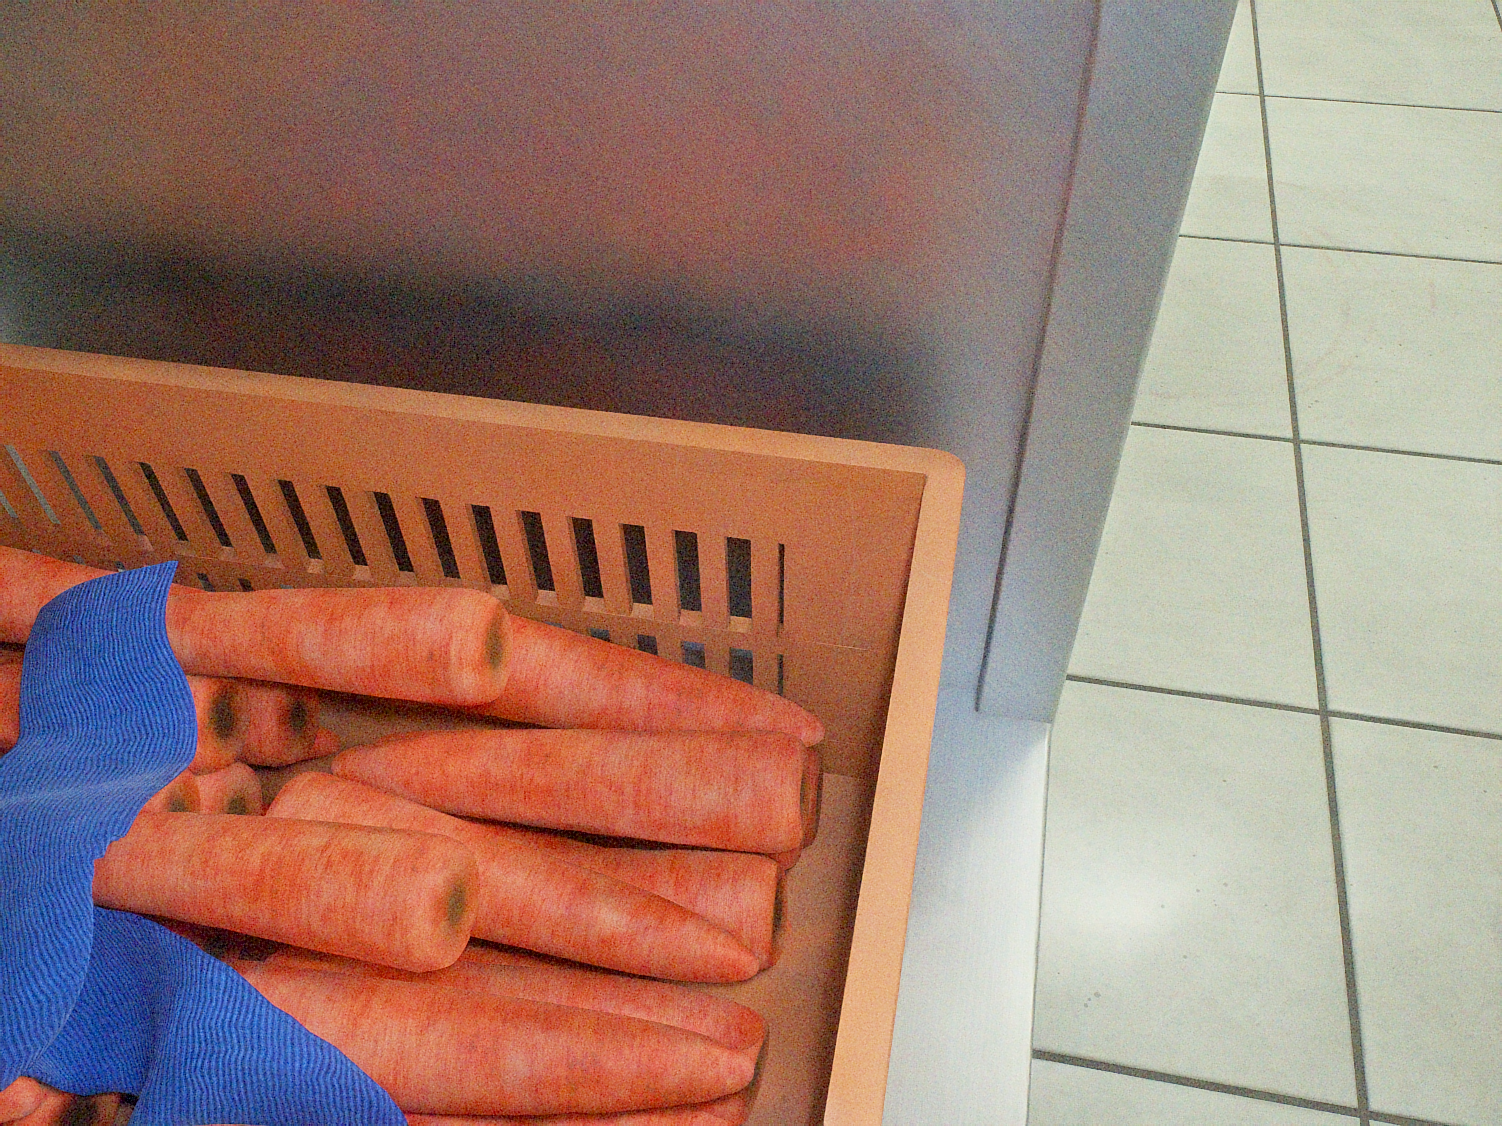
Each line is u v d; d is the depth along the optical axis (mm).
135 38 457
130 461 545
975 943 556
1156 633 873
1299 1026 699
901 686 399
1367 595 888
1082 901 750
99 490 562
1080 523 524
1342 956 724
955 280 465
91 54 466
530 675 518
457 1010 430
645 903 463
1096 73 385
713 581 525
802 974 547
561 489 502
